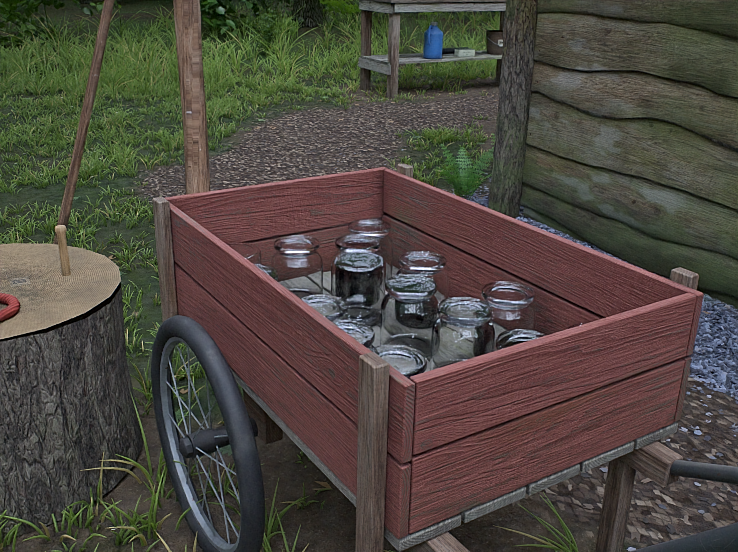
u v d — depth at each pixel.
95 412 1.710
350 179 1.923
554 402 1.151
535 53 3.470
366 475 1.054
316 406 1.204
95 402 1.707
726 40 2.652
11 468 1.596
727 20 2.627
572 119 3.347
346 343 1.087
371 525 1.073
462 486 1.101
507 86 3.514
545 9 3.376
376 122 5.779
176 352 2.414
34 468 1.624
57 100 6.151
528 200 3.695
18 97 6.438
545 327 1.573
